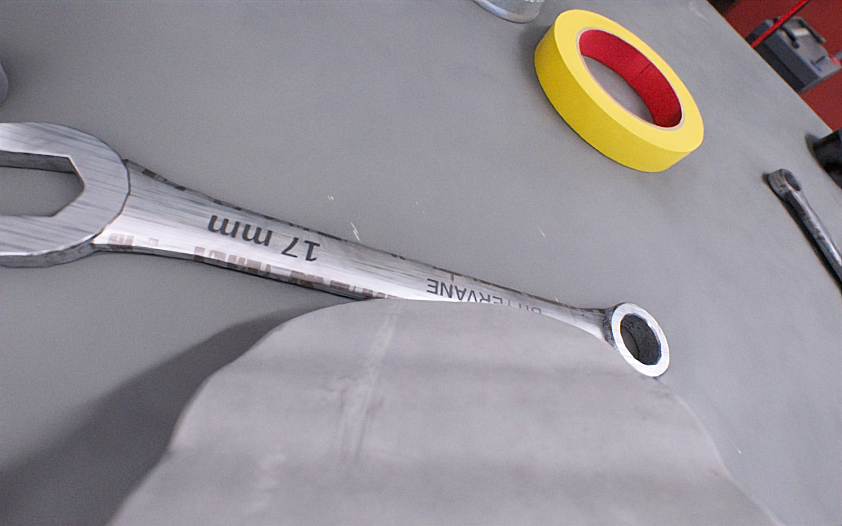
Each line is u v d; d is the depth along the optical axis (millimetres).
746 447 162
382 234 139
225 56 147
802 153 353
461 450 65
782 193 286
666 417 72
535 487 59
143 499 54
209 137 129
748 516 57
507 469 62
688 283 197
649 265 191
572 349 89
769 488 157
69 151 103
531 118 208
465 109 189
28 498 78
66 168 106
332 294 122
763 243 247
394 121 167
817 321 230
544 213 178
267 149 136
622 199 208
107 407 89
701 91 323
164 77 133
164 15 144
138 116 123
